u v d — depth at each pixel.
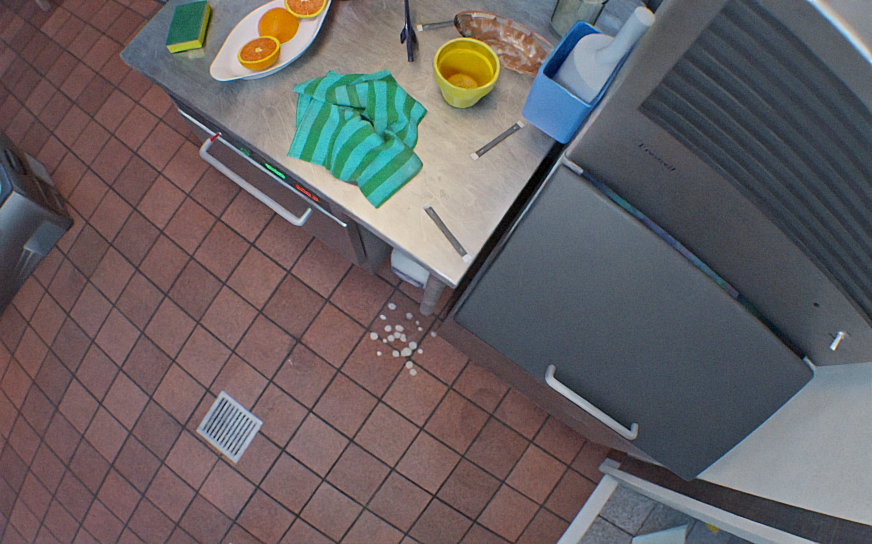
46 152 1.752
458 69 0.877
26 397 1.604
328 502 1.631
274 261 1.742
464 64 0.865
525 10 0.934
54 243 1.676
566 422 1.565
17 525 1.510
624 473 1.492
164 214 1.742
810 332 0.706
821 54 0.329
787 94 0.398
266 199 1.107
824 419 0.804
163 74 0.876
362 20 0.911
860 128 0.352
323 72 0.890
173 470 1.614
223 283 1.721
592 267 0.842
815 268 0.578
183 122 1.798
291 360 1.694
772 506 0.801
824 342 0.695
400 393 1.699
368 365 1.707
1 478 1.535
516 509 1.660
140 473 1.599
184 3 0.904
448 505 1.654
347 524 1.623
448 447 1.683
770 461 0.898
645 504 1.681
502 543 1.639
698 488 1.089
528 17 0.932
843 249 0.501
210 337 1.689
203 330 1.691
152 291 1.699
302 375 1.689
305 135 0.865
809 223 0.520
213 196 1.761
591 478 1.687
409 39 0.850
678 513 1.680
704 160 0.573
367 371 1.703
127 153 1.768
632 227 0.787
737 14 0.364
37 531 1.518
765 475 0.885
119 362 1.654
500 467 1.679
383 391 1.697
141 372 1.654
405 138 0.870
